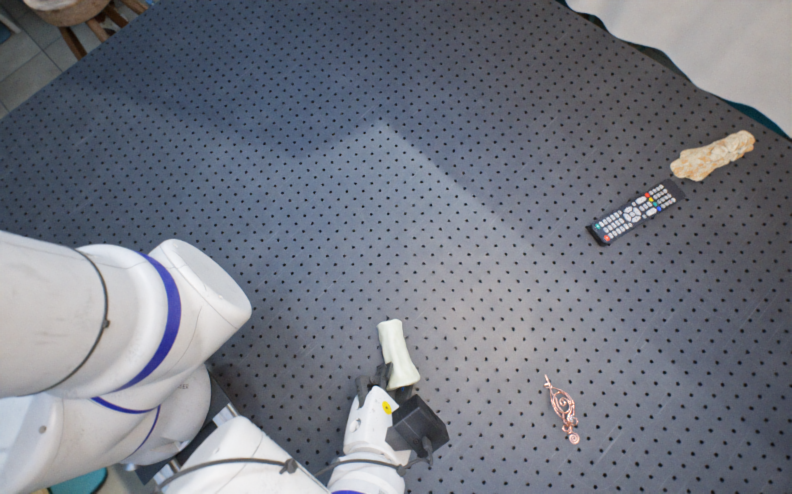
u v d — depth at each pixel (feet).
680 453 2.043
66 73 3.258
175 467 2.213
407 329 2.366
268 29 3.199
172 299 1.371
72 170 2.952
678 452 2.046
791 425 2.036
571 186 2.563
